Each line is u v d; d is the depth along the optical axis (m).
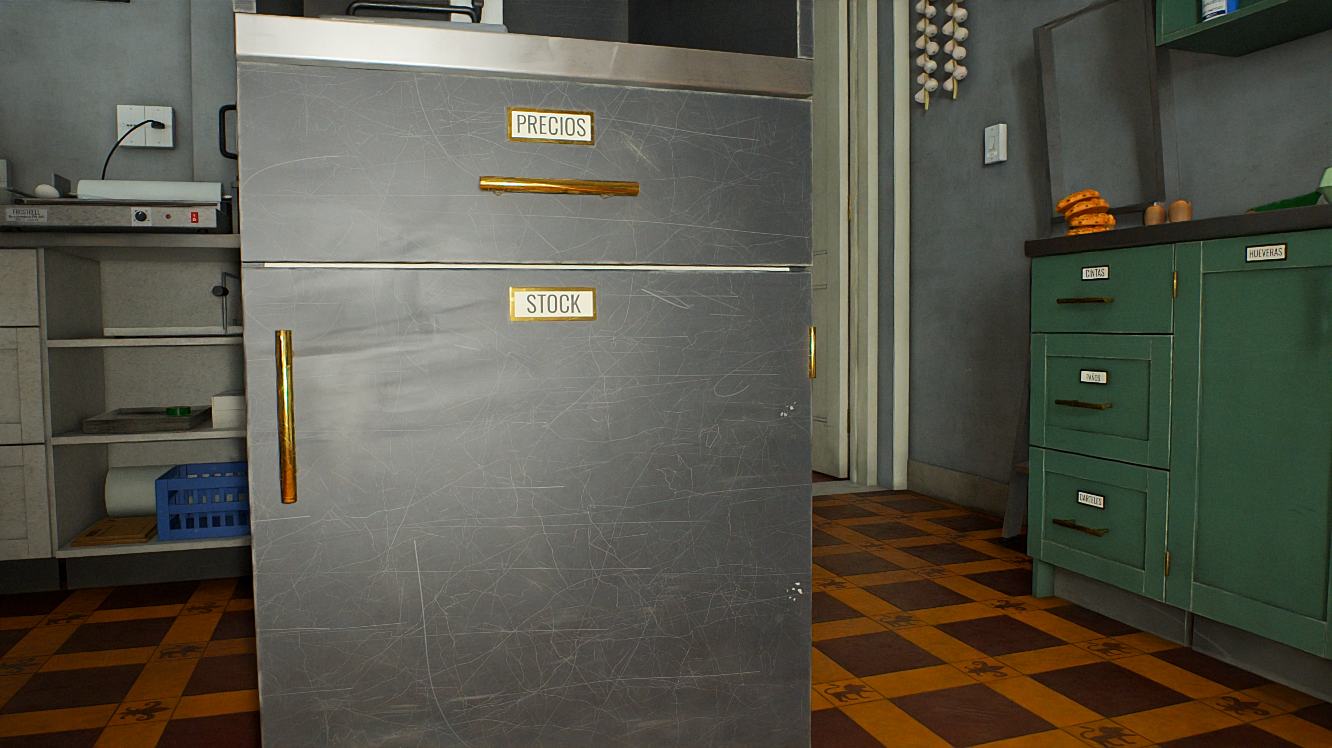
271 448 0.728
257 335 0.721
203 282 2.667
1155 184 2.345
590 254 0.802
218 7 2.652
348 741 0.759
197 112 2.651
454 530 0.777
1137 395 1.793
